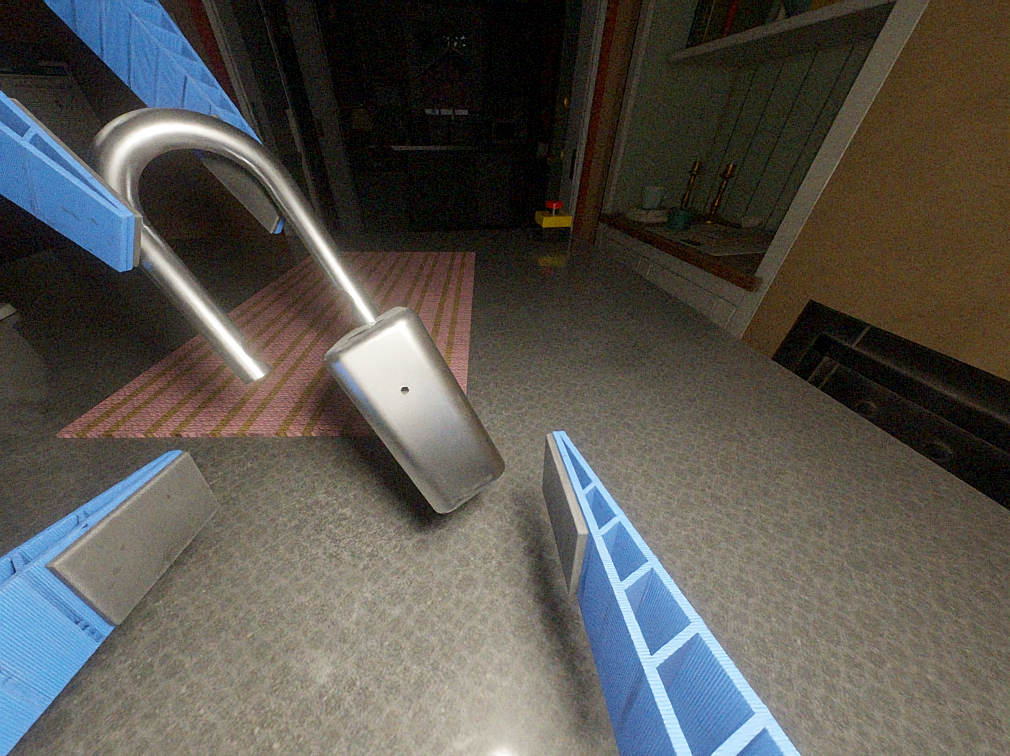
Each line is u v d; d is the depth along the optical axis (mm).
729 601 177
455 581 183
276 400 299
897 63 456
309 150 2921
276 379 325
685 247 853
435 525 209
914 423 478
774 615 172
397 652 158
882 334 501
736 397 313
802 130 883
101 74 847
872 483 237
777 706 145
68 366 347
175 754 132
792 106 899
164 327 417
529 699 145
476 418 107
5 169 79
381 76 3712
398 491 229
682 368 352
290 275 559
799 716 142
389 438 97
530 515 215
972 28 395
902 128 457
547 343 392
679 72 1008
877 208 490
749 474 242
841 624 169
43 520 211
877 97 478
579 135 1118
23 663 57
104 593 67
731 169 1019
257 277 562
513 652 158
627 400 309
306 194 1441
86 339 392
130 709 143
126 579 71
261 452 256
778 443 267
